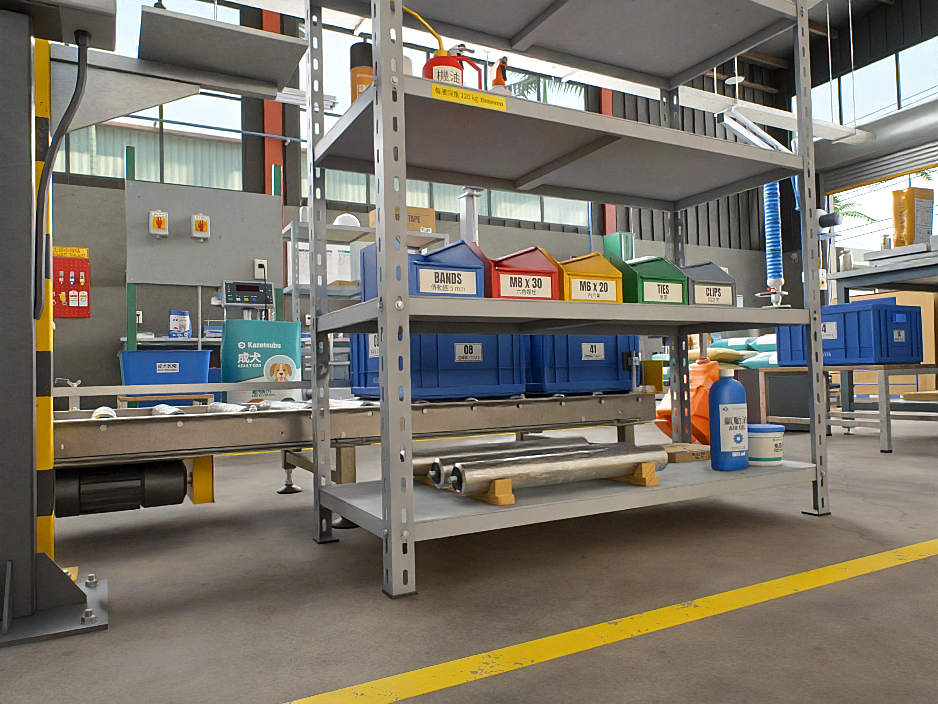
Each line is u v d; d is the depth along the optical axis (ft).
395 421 3.644
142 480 5.493
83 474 5.317
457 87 3.926
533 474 4.268
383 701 2.457
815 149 35.962
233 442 5.108
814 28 35.444
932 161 32.098
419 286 3.866
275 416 5.264
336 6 5.142
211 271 13.499
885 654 2.749
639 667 2.688
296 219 25.929
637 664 2.716
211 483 5.731
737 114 20.967
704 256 36.410
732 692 2.461
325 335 5.048
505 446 5.248
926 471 7.379
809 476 5.291
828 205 37.068
